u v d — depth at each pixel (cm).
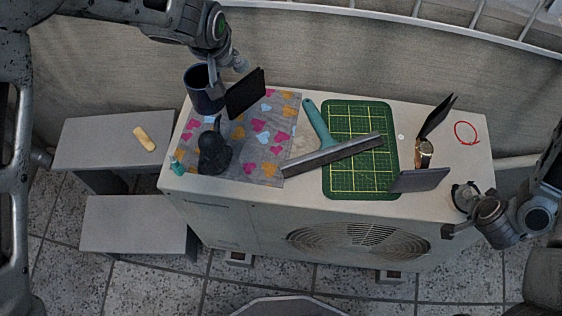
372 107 88.9
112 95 113.9
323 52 86.2
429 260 105.1
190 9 39.2
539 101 85.4
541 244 133.9
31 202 145.6
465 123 87.0
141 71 101.1
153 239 113.2
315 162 80.4
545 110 87.9
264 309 102.3
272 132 85.7
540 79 78.3
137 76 103.4
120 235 113.7
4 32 16.2
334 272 132.5
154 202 119.4
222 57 56.4
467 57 78.6
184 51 91.8
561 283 23.1
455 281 129.0
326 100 89.9
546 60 72.3
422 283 129.3
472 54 77.4
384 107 88.9
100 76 105.0
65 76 106.5
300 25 79.5
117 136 102.6
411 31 75.5
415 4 67.7
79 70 103.0
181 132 86.2
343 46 83.4
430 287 128.4
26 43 18.1
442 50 78.5
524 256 131.9
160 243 112.6
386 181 79.3
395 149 83.1
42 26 85.4
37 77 108.2
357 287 129.6
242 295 128.7
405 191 76.1
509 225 50.9
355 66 88.7
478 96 89.8
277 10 76.4
